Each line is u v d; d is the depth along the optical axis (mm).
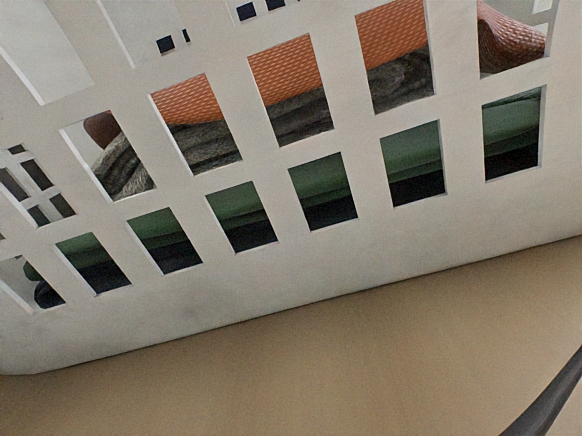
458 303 133
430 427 95
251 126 116
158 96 170
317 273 150
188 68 106
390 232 139
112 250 141
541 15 265
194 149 199
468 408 97
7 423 160
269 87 167
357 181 127
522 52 167
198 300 157
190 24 100
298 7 98
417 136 177
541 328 112
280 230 138
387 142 188
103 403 148
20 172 310
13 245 139
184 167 123
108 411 143
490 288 134
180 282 151
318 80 164
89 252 193
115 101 111
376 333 133
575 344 104
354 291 157
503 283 134
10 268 266
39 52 382
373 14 169
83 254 194
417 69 210
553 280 128
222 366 145
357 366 122
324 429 105
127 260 144
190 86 170
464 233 140
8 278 261
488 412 94
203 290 154
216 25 100
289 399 119
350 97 111
